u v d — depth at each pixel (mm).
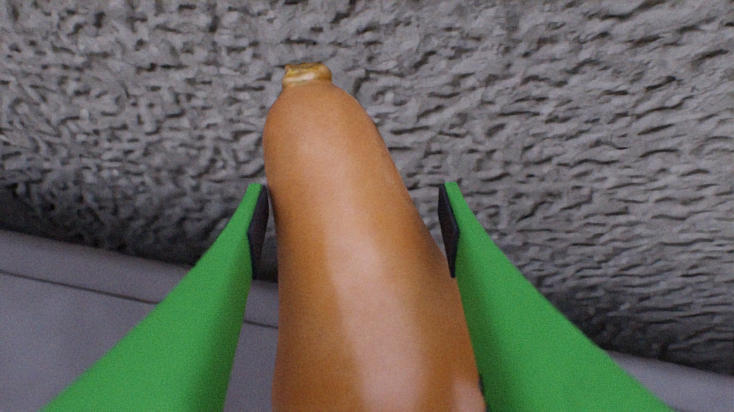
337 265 138
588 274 381
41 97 318
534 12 204
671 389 288
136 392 85
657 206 295
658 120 240
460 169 300
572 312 446
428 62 236
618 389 86
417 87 250
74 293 296
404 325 133
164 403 84
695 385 289
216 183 369
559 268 382
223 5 230
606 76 224
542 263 380
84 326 289
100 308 293
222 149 330
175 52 262
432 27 219
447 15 212
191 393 88
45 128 349
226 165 346
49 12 254
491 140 273
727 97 221
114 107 313
